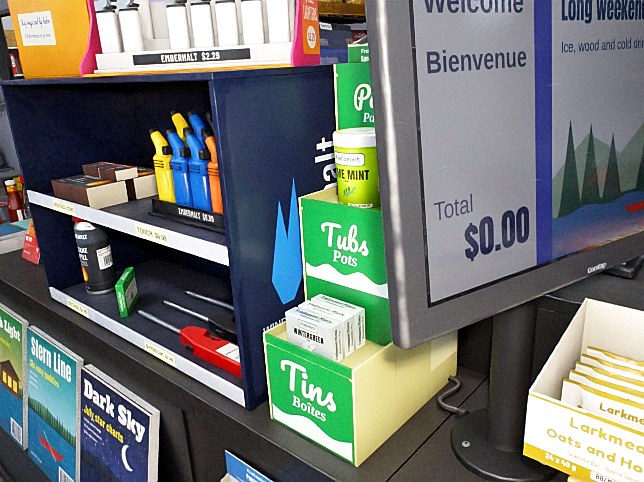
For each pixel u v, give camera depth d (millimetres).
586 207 397
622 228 427
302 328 536
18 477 1029
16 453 1095
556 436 375
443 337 624
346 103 585
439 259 326
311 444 564
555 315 585
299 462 545
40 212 920
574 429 364
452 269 333
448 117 313
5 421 1160
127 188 855
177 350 742
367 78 558
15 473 1040
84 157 961
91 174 870
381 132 298
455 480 506
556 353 413
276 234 601
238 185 547
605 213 411
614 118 399
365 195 534
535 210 367
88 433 886
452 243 330
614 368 424
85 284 943
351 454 529
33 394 1042
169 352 714
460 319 345
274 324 626
